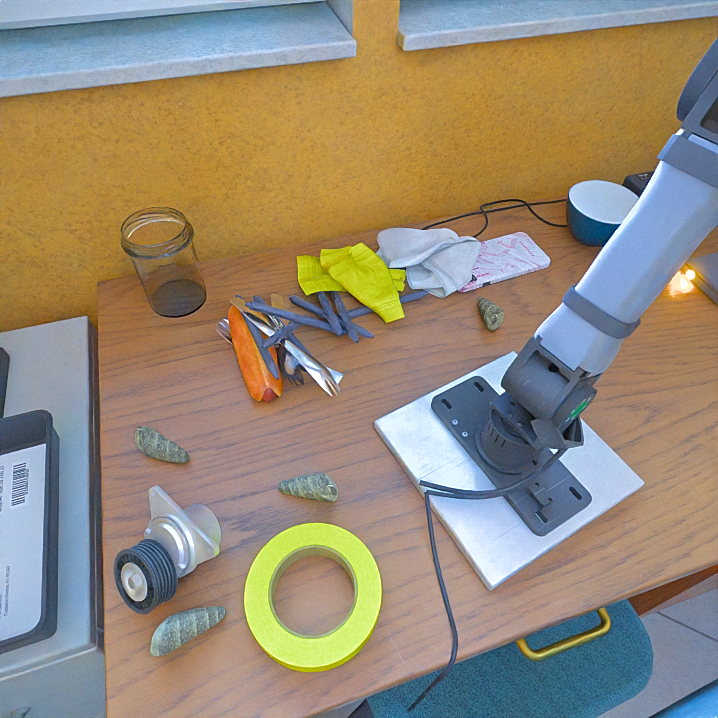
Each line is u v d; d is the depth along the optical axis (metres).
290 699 0.445
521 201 0.892
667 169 0.386
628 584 0.509
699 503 0.562
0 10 0.561
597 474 0.565
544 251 0.818
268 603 0.469
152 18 0.672
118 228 0.756
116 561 0.476
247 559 0.516
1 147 0.629
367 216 0.879
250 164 0.744
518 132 0.845
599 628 0.541
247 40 0.635
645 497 0.565
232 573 0.508
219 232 0.813
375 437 0.605
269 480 0.569
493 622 0.485
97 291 0.745
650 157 0.980
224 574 0.507
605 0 0.748
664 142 0.962
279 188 0.787
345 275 0.733
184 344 0.686
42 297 0.803
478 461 0.564
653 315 0.736
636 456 0.596
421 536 0.534
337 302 0.710
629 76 0.830
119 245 0.777
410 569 0.513
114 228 0.754
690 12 0.753
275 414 0.622
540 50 0.750
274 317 0.679
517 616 0.489
